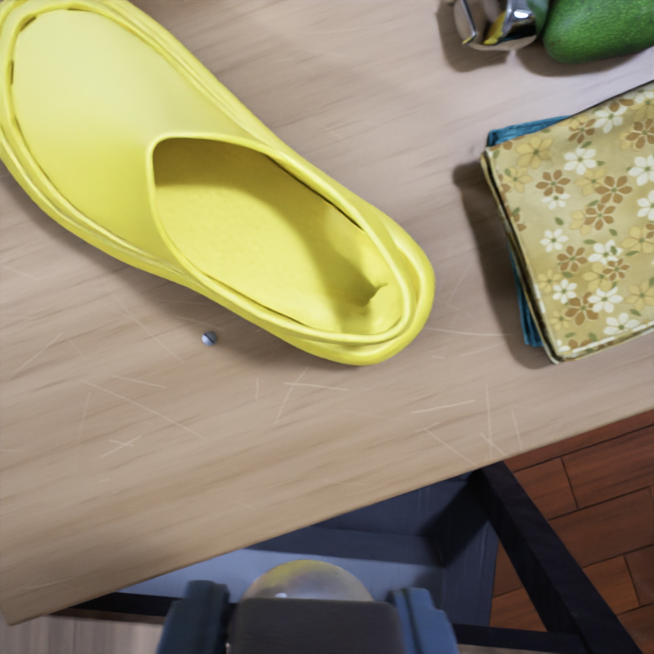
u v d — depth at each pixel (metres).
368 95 0.470
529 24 0.428
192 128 0.374
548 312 0.440
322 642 0.156
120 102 0.394
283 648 0.153
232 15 0.467
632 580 1.255
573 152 0.443
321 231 0.449
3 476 0.494
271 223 0.451
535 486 1.244
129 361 0.486
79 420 0.490
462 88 0.469
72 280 0.482
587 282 0.444
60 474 0.493
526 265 0.438
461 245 0.477
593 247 0.443
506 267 0.478
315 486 0.491
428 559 1.020
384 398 0.486
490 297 0.479
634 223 0.441
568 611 0.667
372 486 0.491
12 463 0.493
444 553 1.101
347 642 0.156
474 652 0.585
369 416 0.487
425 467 0.489
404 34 0.466
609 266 0.443
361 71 0.469
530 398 0.484
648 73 0.466
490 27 0.430
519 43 0.438
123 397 0.488
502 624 1.265
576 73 0.467
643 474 1.240
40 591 0.500
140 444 0.491
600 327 0.445
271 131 0.473
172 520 0.495
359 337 0.382
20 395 0.489
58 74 0.410
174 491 0.493
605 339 0.441
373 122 0.471
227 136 0.379
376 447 0.489
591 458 1.239
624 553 1.254
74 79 0.407
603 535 1.249
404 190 0.474
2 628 0.584
